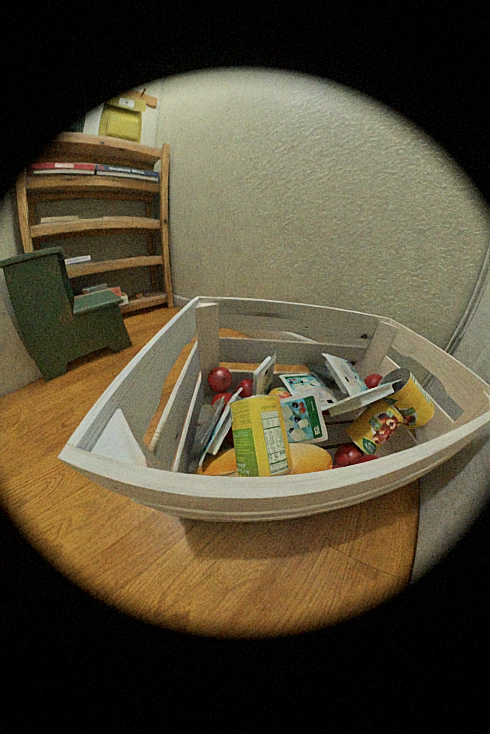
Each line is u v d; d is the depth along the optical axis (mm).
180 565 129
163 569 119
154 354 146
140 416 120
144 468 55
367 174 253
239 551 157
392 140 156
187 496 51
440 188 153
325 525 185
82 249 677
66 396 356
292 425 251
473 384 133
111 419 82
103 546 119
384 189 249
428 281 281
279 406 208
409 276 312
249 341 365
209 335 334
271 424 185
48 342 360
